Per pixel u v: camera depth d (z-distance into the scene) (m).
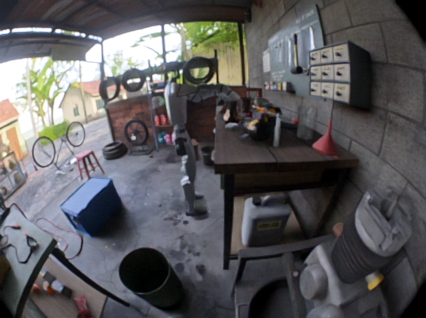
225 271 0.871
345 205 0.523
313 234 0.682
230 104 0.820
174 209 1.481
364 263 0.119
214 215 1.380
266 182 0.609
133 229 1.236
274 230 0.733
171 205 1.537
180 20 2.089
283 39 0.912
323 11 0.357
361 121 0.407
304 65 0.748
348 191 0.512
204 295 0.717
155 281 0.773
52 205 1.430
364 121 0.388
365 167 0.404
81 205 1.052
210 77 2.435
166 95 0.956
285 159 0.471
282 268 0.816
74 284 0.460
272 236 0.759
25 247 0.203
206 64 2.422
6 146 1.367
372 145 0.357
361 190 0.423
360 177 0.434
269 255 0.408
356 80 0.304
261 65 1.713
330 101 0.605
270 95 1.580
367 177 0.390
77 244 0.977
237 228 0.969
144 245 1.083
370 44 0.206
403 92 0.144
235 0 1.368
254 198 0.743
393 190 0.239
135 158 2.717
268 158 0.486
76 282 0.479
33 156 1.579
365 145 0.399
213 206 1.492
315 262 0.268
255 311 0.418
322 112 0.700
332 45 0.332
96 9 1.008
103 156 2.789
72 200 1.106
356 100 0.337
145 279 0.779
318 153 0.494
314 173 0.575
